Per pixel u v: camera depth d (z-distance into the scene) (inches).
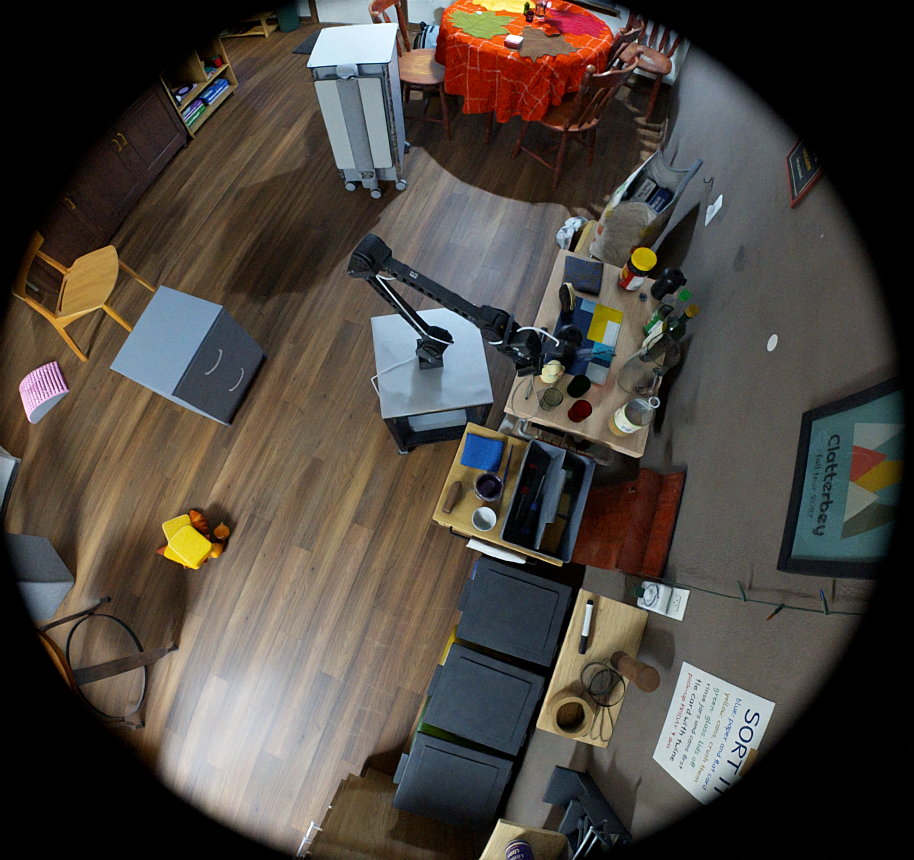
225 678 71.55
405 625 74.78
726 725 22.55
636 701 34.13
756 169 43.92
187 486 81.66
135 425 85.27
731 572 28.97
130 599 75.12
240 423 85.44
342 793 57.31
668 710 29.26
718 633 27.65
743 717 21.47
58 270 84.50
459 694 53.59
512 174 104.55
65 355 90.26
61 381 87.27
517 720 52.60
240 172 105.53
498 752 53.47
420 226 99.47
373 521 80.00
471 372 58.48
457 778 50.40
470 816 48.84
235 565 77.47
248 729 69.02
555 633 55.95
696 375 46.69
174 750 67.03
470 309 41.43
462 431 76.13
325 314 92.59
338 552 78.36
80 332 91.98
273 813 64.37
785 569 22.49
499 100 87.92
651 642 35.99
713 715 24.21
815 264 29.17
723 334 42.92
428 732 53.67
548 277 95.45
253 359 83.50
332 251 97.43
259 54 123.50
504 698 53.43
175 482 81.87
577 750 40.24
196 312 68.40
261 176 104.88
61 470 82.27
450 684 53.96
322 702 70.78
